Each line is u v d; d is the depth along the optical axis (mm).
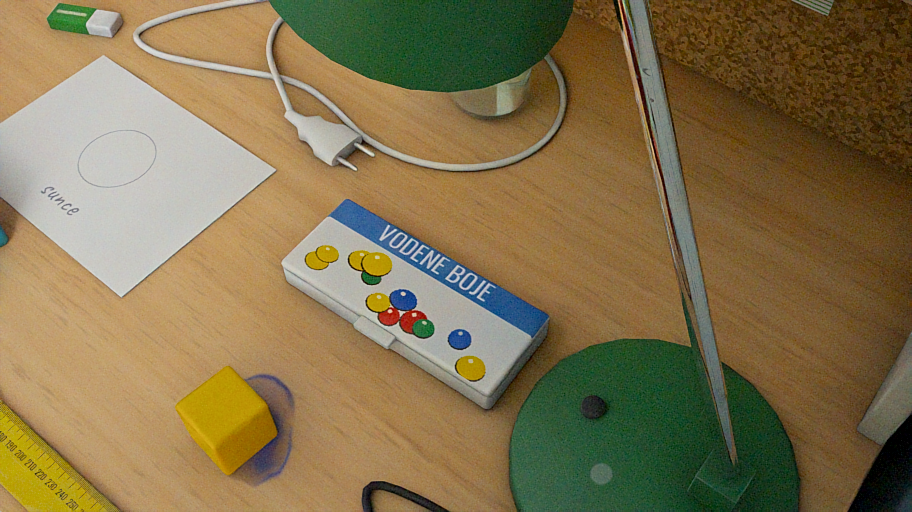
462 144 691
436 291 581
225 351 582
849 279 614
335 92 727
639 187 665
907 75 619
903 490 584
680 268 382
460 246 633
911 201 656
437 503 521
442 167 672
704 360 416
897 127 651
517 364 558
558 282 614
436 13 319
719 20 693
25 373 573
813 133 698
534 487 509
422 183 668
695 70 741
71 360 579
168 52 757
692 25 713
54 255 629
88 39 768
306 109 715
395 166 678
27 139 695
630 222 645
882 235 637
